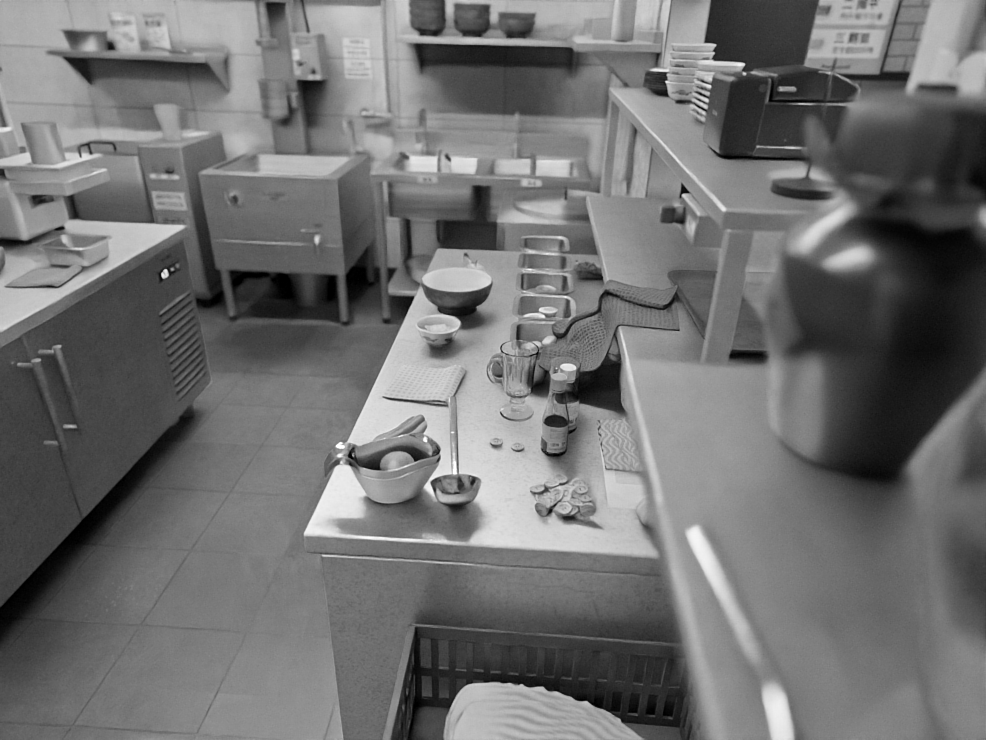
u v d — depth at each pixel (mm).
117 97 3970
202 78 3887
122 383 2242
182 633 1876
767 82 1018
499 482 1183
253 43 3784
